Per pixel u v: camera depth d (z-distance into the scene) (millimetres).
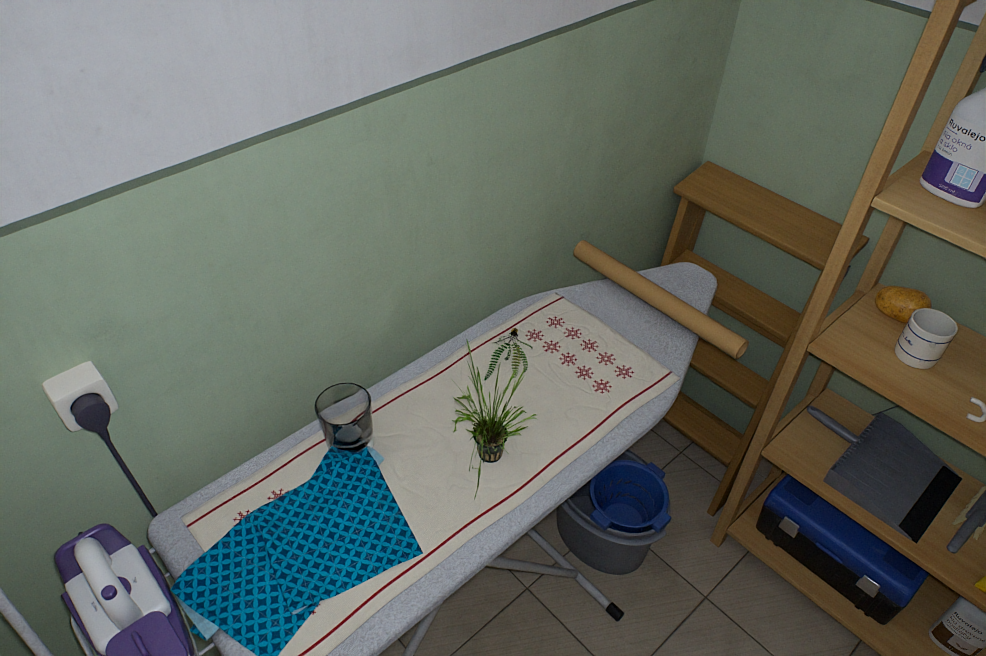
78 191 818
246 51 867
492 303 1512
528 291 1583
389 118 1068
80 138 790
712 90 1671
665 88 1532
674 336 1359
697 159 1799
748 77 1624
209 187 927
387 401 1228
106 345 945
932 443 1705
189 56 824
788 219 1642
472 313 1481
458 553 1028
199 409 1113
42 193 793
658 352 1327
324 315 1191
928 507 1596
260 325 1108
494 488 1107
